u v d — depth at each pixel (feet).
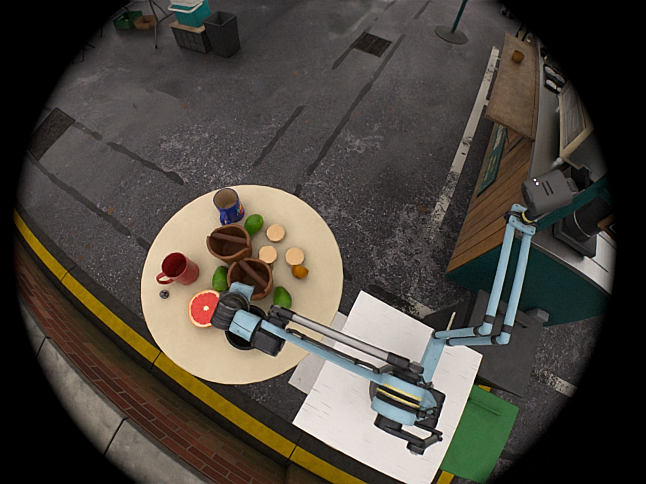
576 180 3.709
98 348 4.742
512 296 1.659
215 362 2.462
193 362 2.452
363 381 2.476
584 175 3.543
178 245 2.896
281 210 3.097
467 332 1.793
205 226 2.992
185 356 2.470
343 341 1.327
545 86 4.858
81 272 6.024
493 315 1.620
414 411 1.151
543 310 4.719
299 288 2.757
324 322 2.636
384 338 2.632
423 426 1.686
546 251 3.402
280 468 4.608
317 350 1.442
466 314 4.013
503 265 1.699
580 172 3.558
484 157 7.120
